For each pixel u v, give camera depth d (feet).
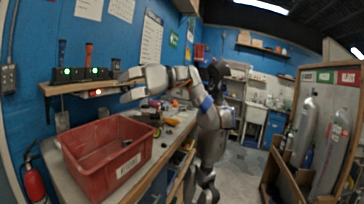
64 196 0.753
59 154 1.195
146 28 3.880
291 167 3.302
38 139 1.125
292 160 3.337
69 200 0.755
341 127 1.379
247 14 10.544
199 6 9.502
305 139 2.954
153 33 4.325
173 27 5.810
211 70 2.279
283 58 9.597
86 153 1.414
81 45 1.890
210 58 9.598
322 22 6.072
